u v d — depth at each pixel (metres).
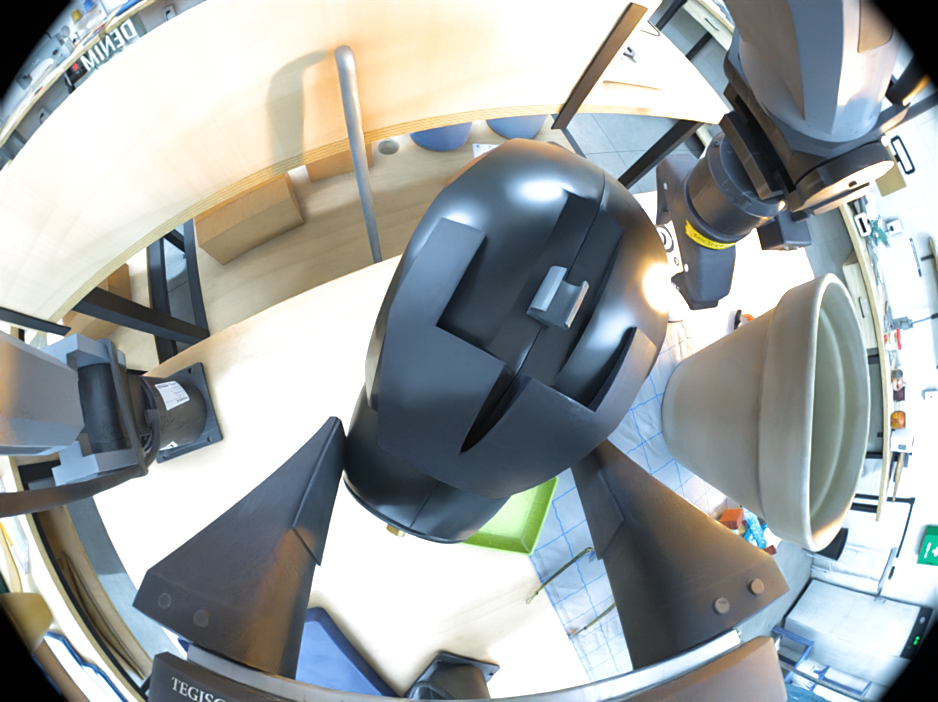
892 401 0.783
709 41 1.250
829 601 1.182
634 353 0.075
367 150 0.811
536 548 0.307
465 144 0.965
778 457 0.156
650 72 0.453
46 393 0.059
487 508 0.103
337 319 0.295
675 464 0.351
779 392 0.163
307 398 0.282
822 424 0.240
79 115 0.071
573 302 0.065
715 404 0.244
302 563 0.070
